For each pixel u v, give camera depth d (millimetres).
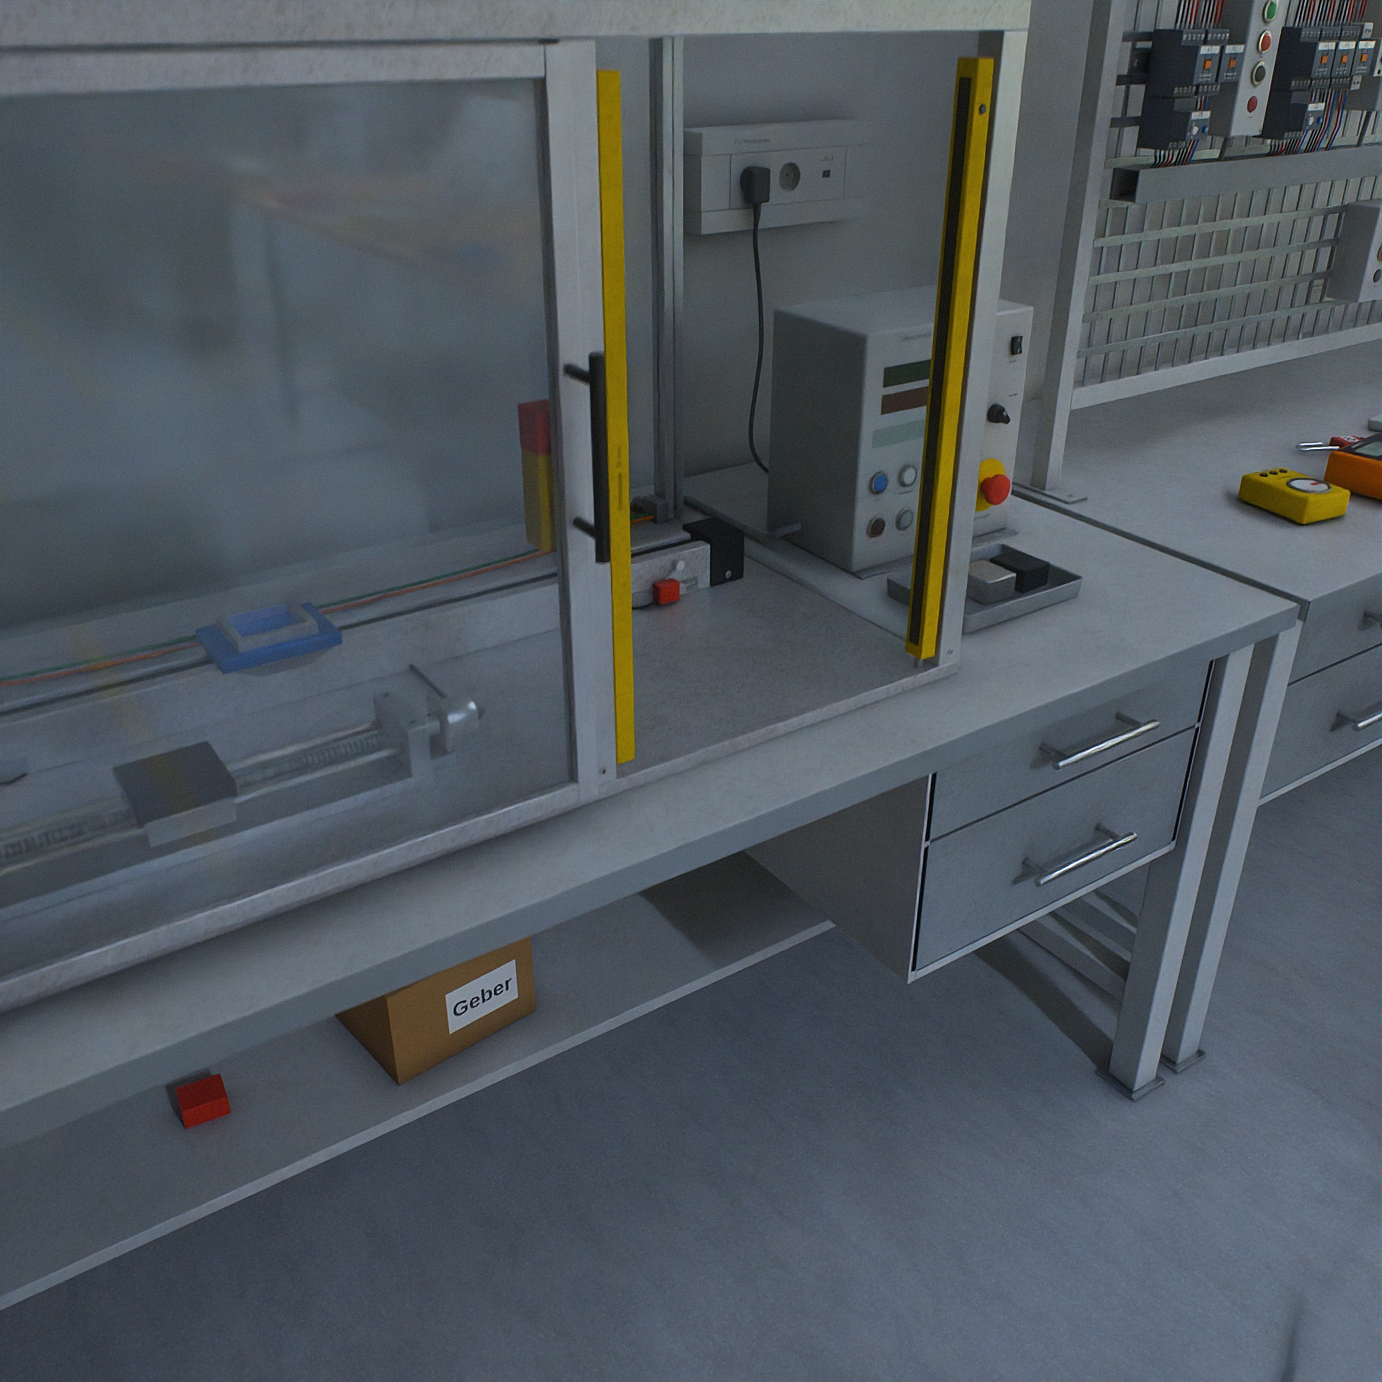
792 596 1547
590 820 1155
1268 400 2351
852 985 2152
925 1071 1981
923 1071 1981
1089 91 1666
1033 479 1918
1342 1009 2103
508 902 1050
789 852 1638
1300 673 1745
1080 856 1540
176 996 951
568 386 972
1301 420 2241
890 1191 1782
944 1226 1732
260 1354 1567
